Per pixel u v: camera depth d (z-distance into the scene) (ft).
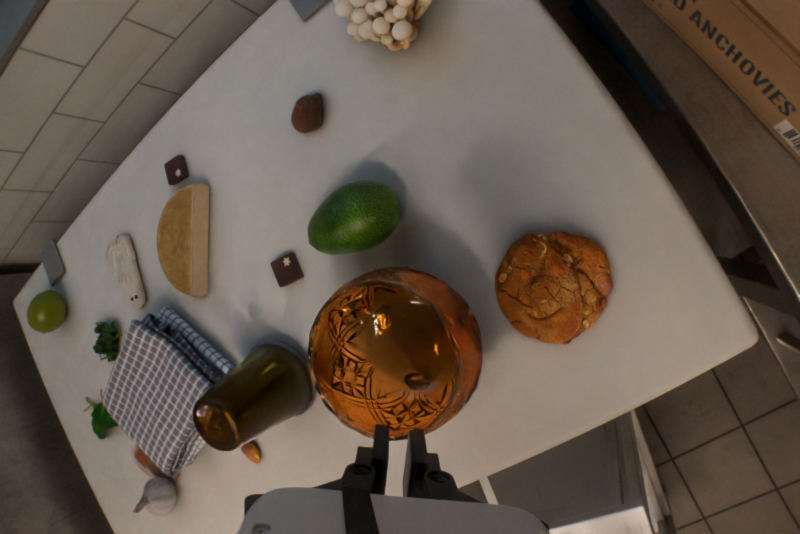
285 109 1.794
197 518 2.154
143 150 2.096
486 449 1.600
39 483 2.489
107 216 2.221
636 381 1.408
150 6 1.965
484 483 4.069
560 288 1.395
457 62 1.541
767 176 1.228
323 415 1.828
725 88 1.250
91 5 1.783
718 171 1.309
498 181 1.524
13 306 2.909
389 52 1.625
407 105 1.616
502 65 1.489
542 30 1.432
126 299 2.205
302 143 1.776
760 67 1.026
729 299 1.293
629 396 1.418
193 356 1.899
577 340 1.468
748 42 0.994
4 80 1.842
